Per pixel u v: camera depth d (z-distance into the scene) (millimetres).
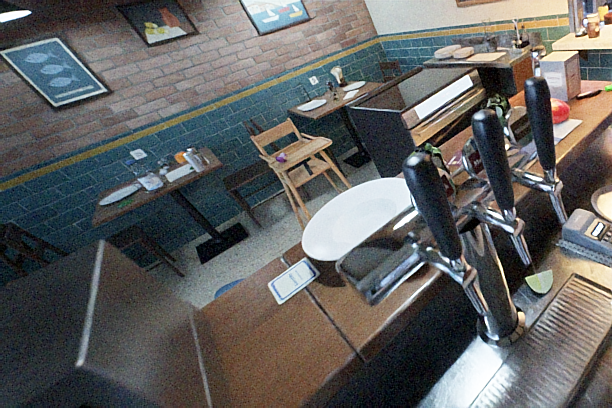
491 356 661
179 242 3166
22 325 396
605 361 600
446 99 2237
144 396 364
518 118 529
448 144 1089
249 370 561
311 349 565
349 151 4113
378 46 4082
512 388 580
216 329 660
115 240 2585
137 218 2923
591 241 794
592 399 557
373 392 659
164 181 2506
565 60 1058
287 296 684
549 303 702
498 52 2656
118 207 2325
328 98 3471
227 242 3009
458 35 3118
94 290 425
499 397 573
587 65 2398
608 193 967
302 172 2523
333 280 693
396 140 2227
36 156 2473
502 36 2754
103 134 2670
